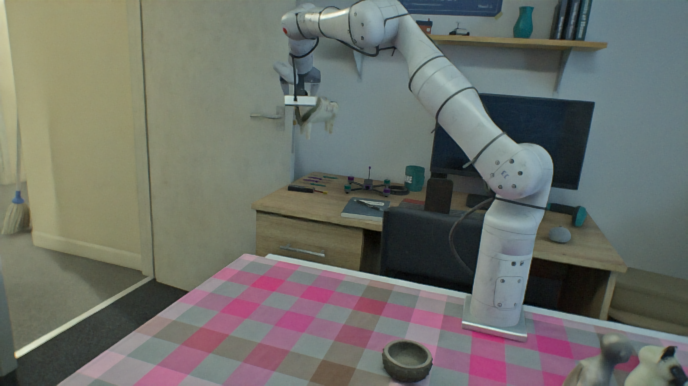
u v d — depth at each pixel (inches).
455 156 68.12
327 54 78.20
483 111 30.54
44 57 97.76
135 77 89.11
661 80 64.07
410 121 76.54
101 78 94.38
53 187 106.34
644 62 64.18
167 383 25.09
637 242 70.12
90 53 93.72
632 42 64.05
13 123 159.45
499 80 70.68
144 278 99.71
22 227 120.88
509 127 65.09
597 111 67.51
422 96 32.89
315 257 61.54
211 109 81.78
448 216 50.60
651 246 69.64
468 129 30.69
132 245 102.98
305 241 61.42
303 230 61.10
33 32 97.05
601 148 68.53
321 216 59.08
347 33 36.60
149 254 98.54
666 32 62.54
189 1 78.49
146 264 100.16
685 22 61.60
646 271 66.57
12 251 108.31
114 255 104.74
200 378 25.67
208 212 87.64
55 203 107.40
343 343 29.92
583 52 66.23
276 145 77.83
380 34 34.98
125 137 96.15
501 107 64.95
